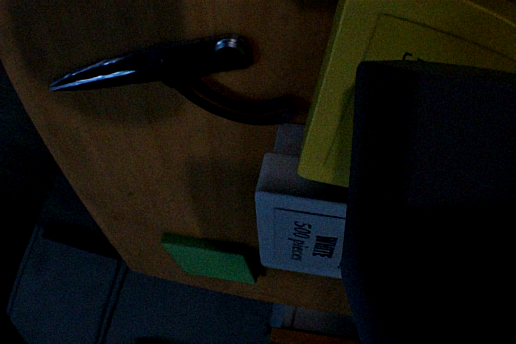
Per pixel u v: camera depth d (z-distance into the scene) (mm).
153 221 345
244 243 342
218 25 159
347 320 764
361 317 95
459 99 51
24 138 2075
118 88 204
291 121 200
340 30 99
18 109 1834
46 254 3243
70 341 2852
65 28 173
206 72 179
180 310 3052
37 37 180
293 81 177
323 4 140
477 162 51
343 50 104
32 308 2968
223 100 190
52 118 241
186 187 280
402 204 68
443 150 56
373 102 75
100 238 3217
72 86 205
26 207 3072
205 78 187
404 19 91
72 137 256
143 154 255
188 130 224
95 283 3135
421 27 91
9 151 2262
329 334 749
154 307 3056
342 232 191
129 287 3133
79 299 3051
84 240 3330
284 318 769
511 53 88
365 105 80
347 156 141
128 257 456
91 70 191
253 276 386
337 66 109
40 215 3140
